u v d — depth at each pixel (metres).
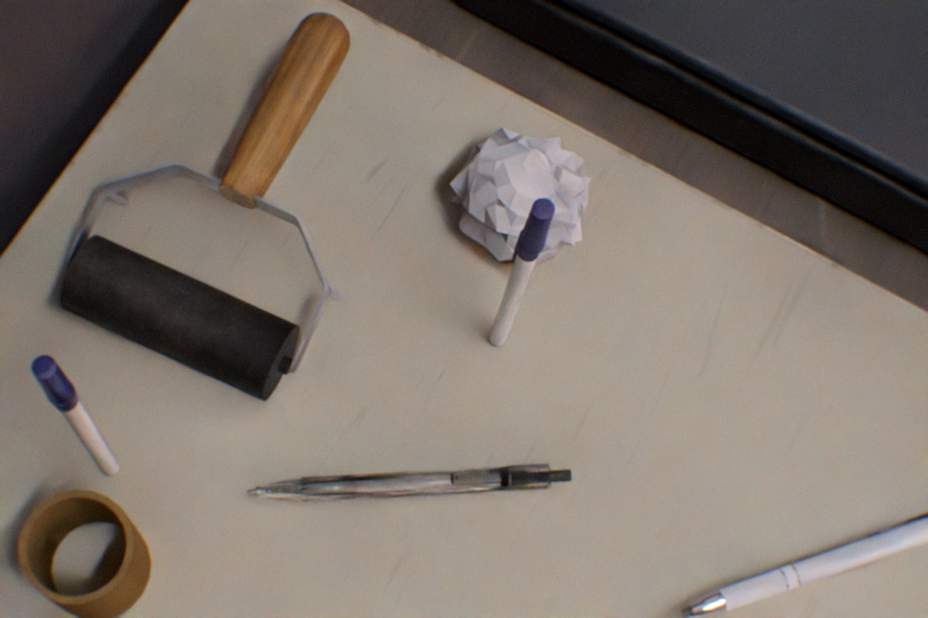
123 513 0.540
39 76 0.617
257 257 0.637
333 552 0.594
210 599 0.582
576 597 0.596
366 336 0.628
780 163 0.782
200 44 0.672
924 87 0.750
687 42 0.746
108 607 0.552
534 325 0.637
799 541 0.613
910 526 0.610
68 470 0.595
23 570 0.528
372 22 0.684
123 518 0.539
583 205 0.630
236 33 0.675
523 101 0.676
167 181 0.645
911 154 0.734
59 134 0.669
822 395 0.638
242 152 0.606
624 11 0.749
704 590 0.602
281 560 0.590
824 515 0.619
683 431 0.626
